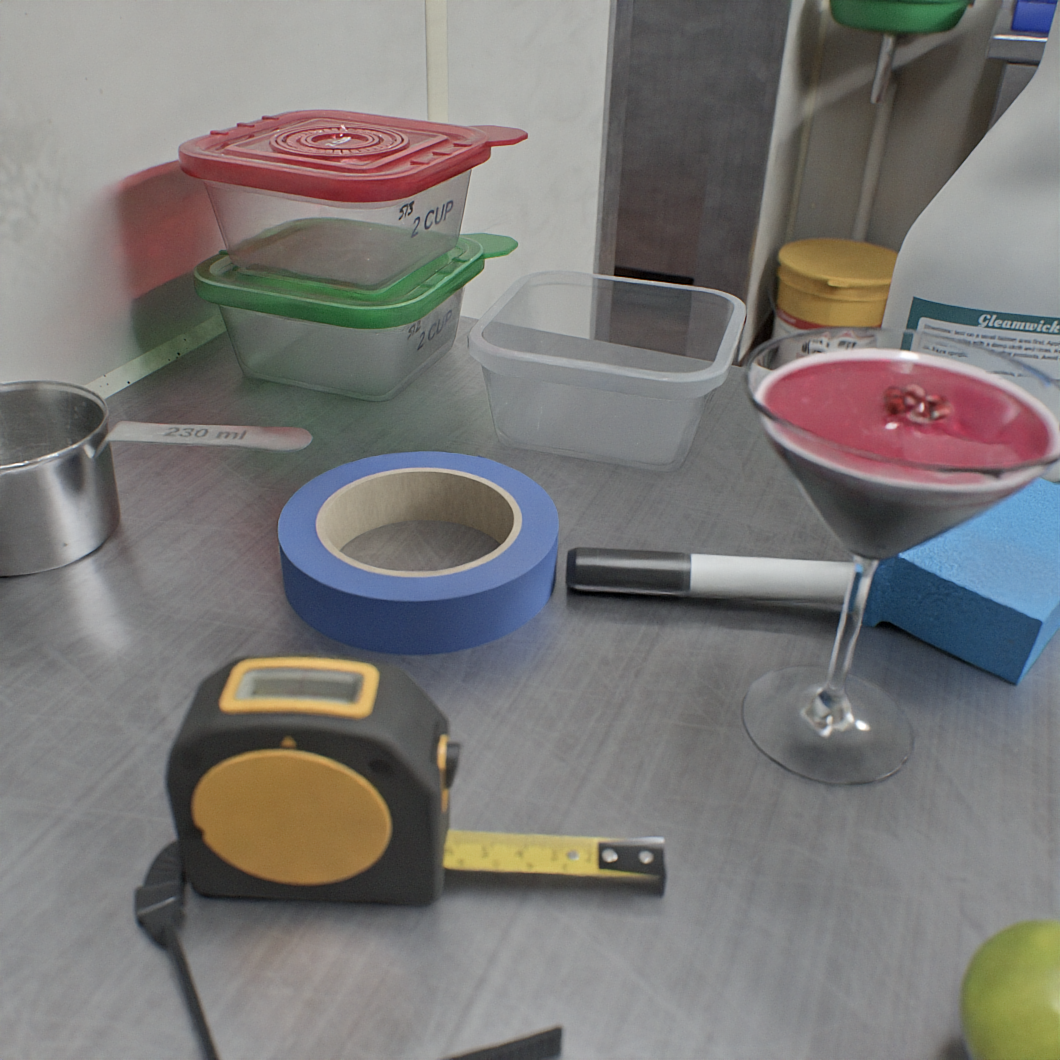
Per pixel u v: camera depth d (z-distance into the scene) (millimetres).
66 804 322
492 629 391
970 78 2407
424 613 376
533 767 340
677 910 295
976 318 466
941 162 2516
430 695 368
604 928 290
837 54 2489
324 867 284
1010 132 439
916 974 280
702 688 375
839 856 313
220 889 292
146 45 539
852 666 388
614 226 1323
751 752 349
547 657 388
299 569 388
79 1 494
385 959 280
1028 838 321
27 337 511
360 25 713
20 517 406
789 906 298
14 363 508
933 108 2466
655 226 2929
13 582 417
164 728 351
